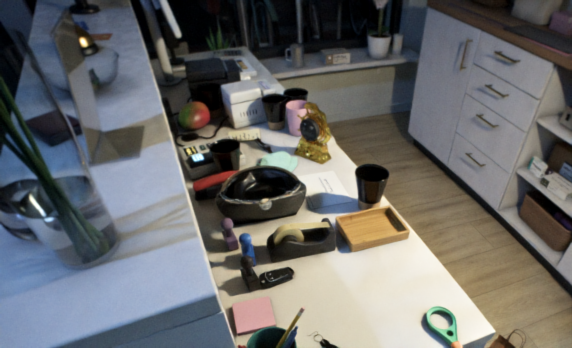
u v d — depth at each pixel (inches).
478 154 80.25
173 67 63.03
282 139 46.33
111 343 13.83
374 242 33.92
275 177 35.81
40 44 32.21
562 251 74.39
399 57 96.71
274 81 58.56
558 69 57.83
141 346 14.67
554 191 68.01
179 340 15.36
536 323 67.99
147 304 13.87
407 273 32.63
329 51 91.44
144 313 13.63
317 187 39.83
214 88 48.88
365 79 106.28
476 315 30.11
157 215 17.04
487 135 75.70
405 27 98.64
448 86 80.77
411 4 94.40
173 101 53.96
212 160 40.48
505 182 75.93
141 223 16.70
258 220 36.32
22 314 13.50
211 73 48.10
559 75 58.85
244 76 59.19
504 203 80.48
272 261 32.74
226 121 49.54
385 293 31.23
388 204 38.40
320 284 31.65
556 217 79.14
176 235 16.18
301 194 34.91
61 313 13.56
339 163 42.97
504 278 74.51
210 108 48.81
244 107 46.20
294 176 35.48
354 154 101.07
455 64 76.33
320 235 33.97
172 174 19.12
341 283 31.76
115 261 15.22
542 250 74.28
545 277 75.14
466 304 30.76
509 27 63.58
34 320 13.34
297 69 89.13
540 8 64.39
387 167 97.45
